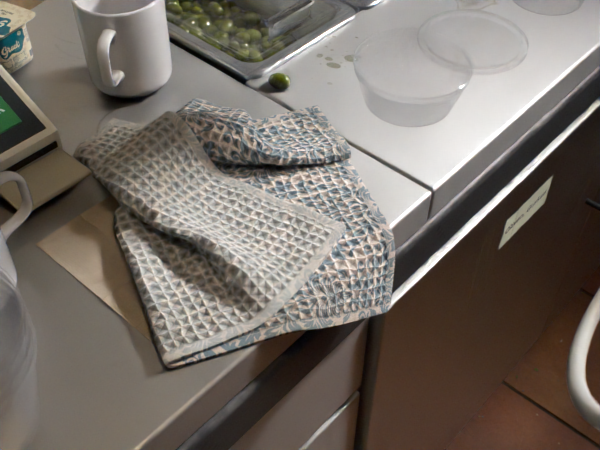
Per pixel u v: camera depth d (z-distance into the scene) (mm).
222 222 638
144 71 734
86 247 628
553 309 1468
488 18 876
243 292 579
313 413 764
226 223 638
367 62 813
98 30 696
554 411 1555
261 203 656
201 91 775
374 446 961
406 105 764
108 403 532
